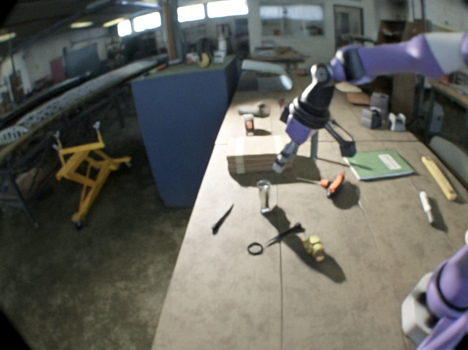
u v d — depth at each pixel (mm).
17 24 3777
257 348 321
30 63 7158
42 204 2023
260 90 1601
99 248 1543
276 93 1533
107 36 12708
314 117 388
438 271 278
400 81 3126
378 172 689
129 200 2031
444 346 115
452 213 500
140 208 1930
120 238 1636
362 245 482
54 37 8318
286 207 620
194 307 398
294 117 407
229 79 1567
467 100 1302
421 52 203
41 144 1827
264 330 350
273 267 468
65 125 2185
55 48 8601
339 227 539
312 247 462
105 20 10104
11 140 1685
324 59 6642
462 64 167
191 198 1870
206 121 1545
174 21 2060
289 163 764
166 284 1302
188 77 1405
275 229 560
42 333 856
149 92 1464
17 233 1617
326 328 336
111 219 1820
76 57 7156
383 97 1099
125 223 1777
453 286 219
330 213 584
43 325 909
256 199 659
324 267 451
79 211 1785
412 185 633
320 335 326
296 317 365
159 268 1407
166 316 379
